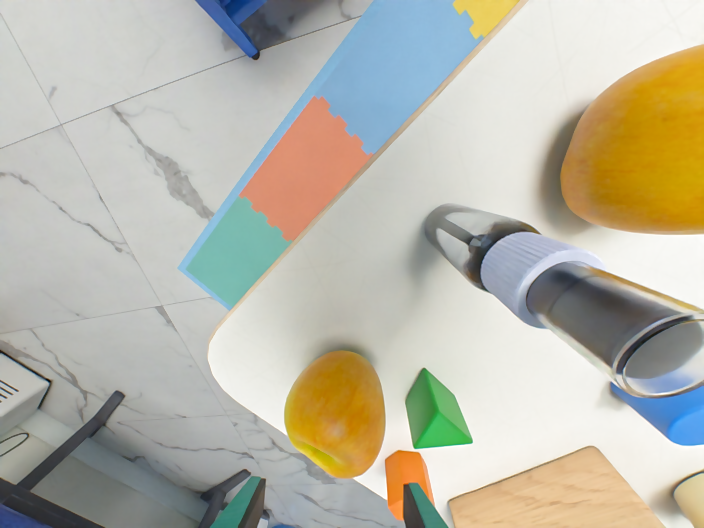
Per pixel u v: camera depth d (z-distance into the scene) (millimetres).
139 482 1208
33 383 960
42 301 838
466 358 166
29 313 867
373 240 138
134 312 822
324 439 107
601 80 101
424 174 122
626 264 132
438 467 219
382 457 218
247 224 658
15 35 525
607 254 130
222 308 784
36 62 544
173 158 609
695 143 66
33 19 511
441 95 108
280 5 474
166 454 1174
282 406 200
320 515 1299
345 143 562
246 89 538
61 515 797
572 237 128
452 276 143
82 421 1123
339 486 1161
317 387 120
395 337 163
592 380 166
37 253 757
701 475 194
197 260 714
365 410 114
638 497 158
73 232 716
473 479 223
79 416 1108
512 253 59
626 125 78
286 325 166
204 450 1129
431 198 126
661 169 73
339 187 602
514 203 124
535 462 206
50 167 641
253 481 70
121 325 851
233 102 550
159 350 885
